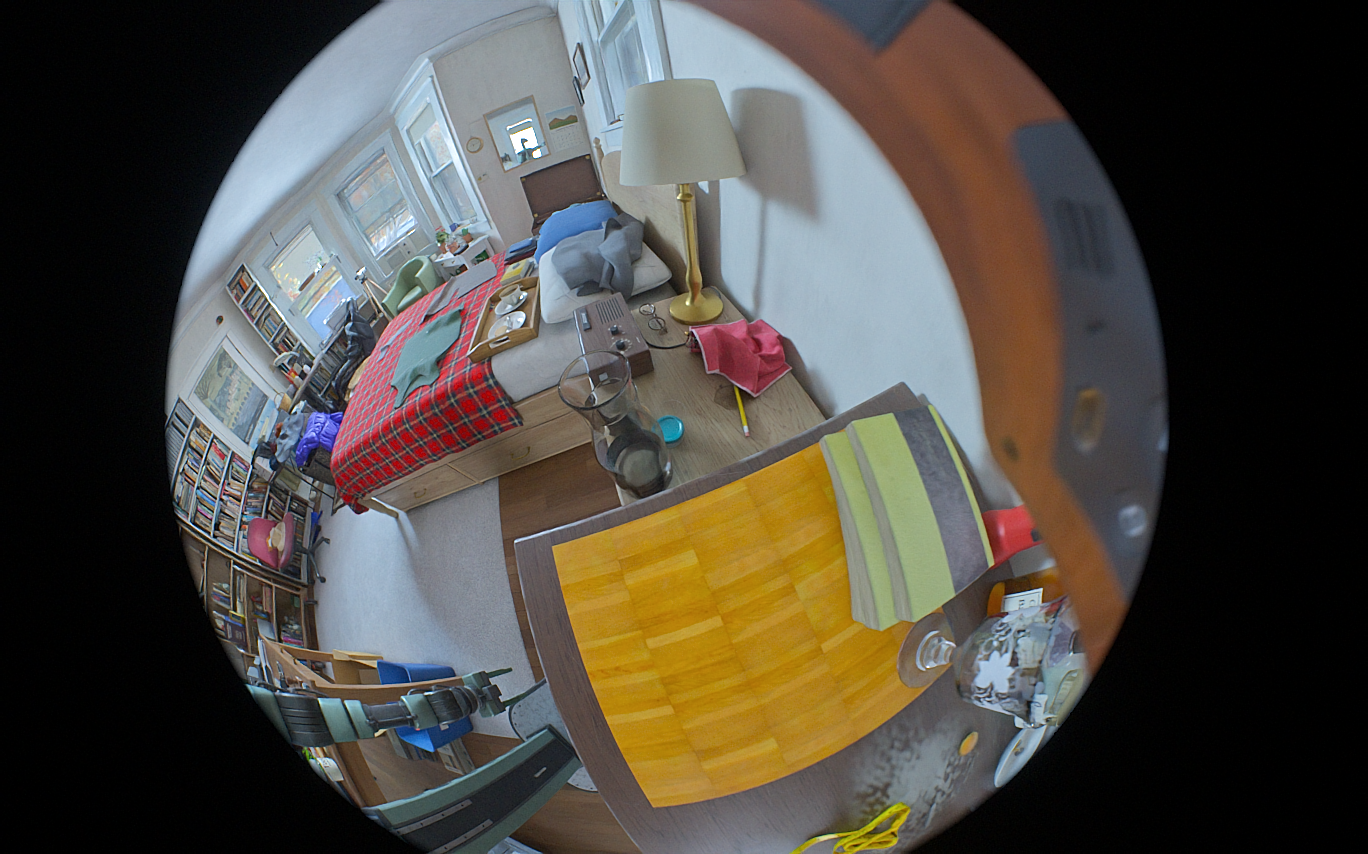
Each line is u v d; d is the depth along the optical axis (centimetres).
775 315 56.2
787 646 15.7
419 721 14.8
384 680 41.1
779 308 53.5
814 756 8.9
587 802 34.0
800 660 14.8
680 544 21.6
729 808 6.7
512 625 84.8
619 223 94.0
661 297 88.1
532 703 49.8
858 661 13.4
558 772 28.4
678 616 18.4
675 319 67.3
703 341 50.0
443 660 71.8
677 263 83.6
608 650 17.2
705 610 18.4
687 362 59.4
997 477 16.6
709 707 13.7
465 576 97.1
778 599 18.0
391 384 89.0
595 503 112.8
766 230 45.0
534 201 175.7
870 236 25.0
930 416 18.7
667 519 22.9
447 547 105.3
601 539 22.6
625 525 23.1
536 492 118.5
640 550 21.7
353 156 81.8
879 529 16.0
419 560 101.3
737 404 52.0
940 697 8.0
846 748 8.5
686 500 23.8
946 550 12.5
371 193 137.7
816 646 15.1
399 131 100.1
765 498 22.7
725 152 31.5
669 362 60.0
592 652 17.1
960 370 20.0
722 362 53.5
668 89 22.9
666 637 17.5
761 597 18.3
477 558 102.0
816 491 22.2
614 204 146.2
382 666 45.6
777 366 54.1
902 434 18.3
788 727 11.4
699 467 46.4
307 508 118.7
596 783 9.2
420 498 111.9
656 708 14.0
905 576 12.5
